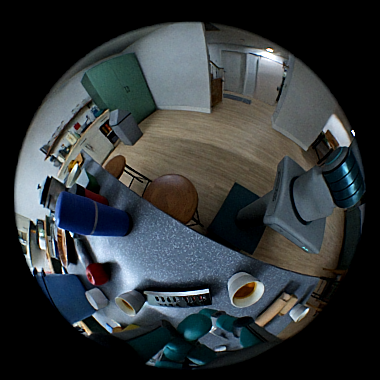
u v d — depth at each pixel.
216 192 1.179
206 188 1.212
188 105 1.800
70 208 0.073
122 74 0.655
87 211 0.104
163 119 1.914
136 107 1.615
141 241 0.209
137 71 0.822
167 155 1.468
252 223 0.525
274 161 1.210
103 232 0.137
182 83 1.234
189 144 1.488
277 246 0.843
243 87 1.998
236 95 2.261
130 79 0.902
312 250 0.132
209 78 0.976
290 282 0.108
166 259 0.190
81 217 0.090
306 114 0.548
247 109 1.803
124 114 1.131
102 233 0.136
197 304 0.124
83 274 0.175
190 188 0.527
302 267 0.587
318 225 0.144
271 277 0.136
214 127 1.580
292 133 1.193
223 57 0.972
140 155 1.572
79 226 0.086
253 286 0.117
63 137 0.669
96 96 0.694
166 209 0.510
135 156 1.588
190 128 1.638
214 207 1.126
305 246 0.155
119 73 0.582
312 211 0.127
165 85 1.359
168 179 0.563
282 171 0.250
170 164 1.400
